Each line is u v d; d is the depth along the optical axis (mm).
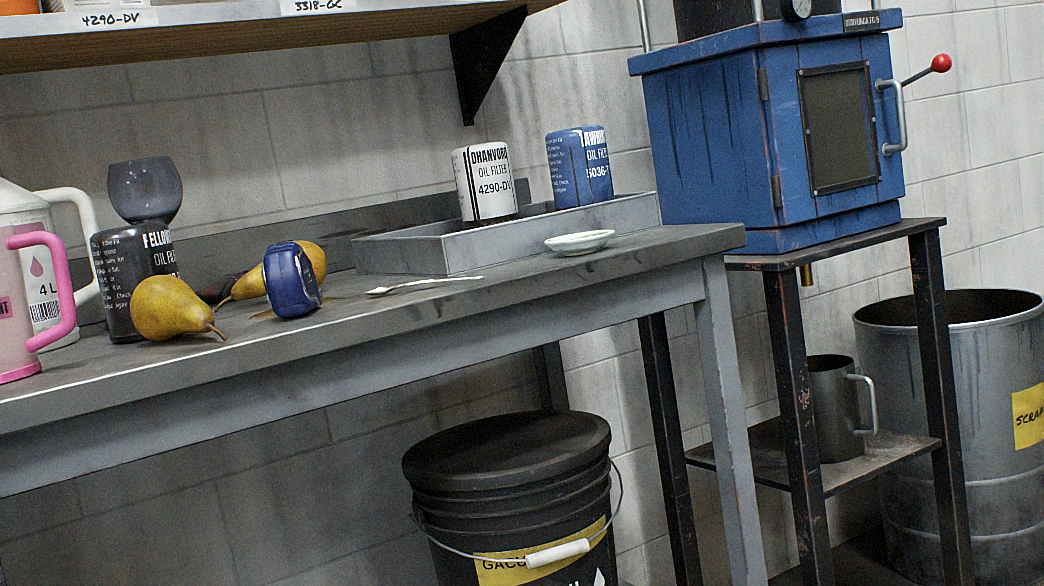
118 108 1515
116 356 1086
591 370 1992
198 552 1605
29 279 1212
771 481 1738
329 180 1693
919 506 2083
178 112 1561
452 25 1669
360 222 1691
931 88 2497
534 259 1364
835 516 2379
